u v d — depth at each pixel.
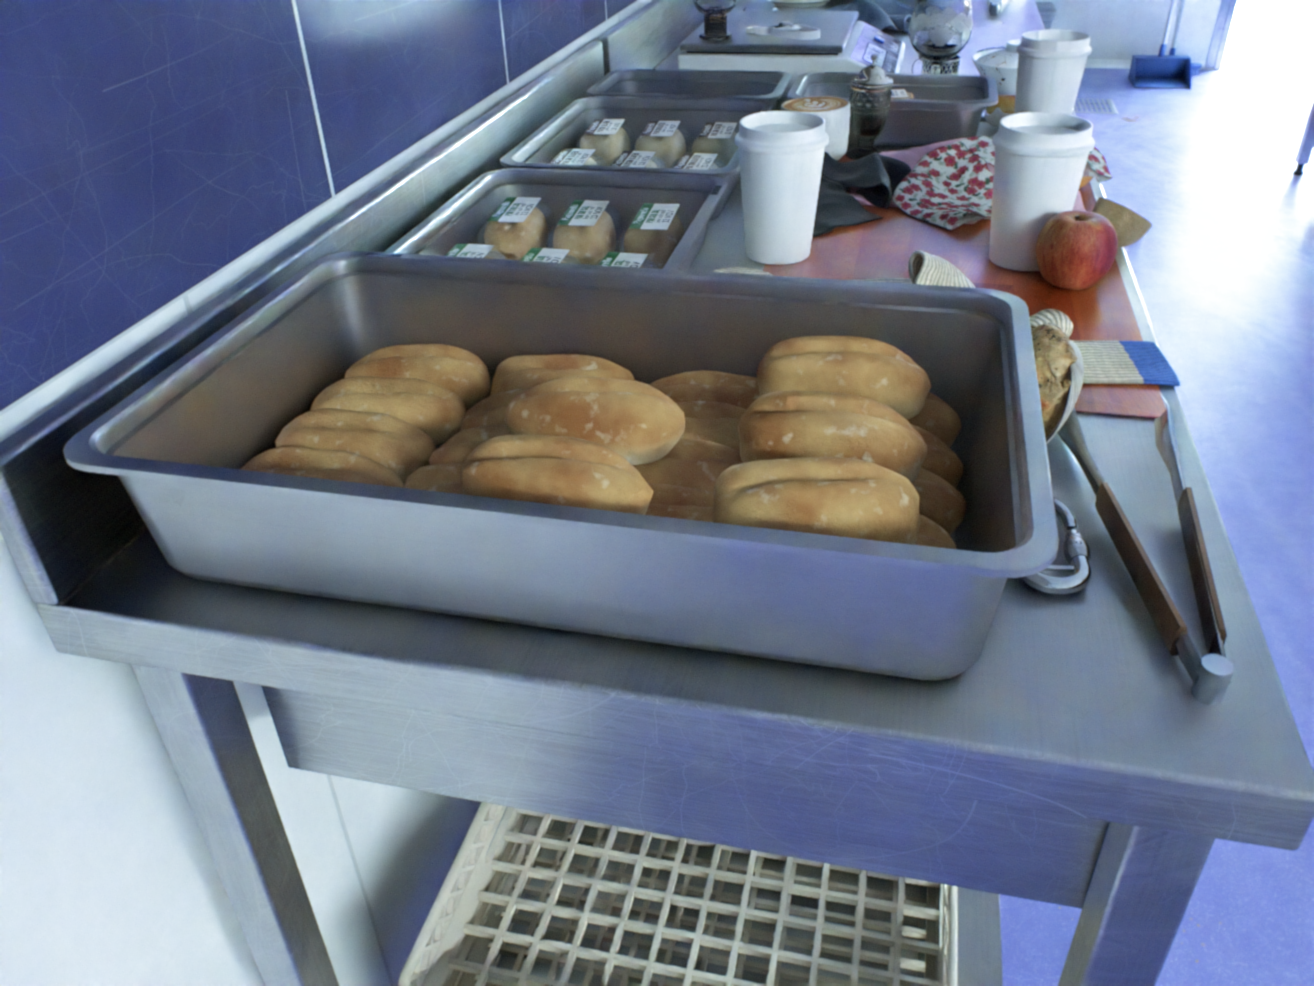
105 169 0.670
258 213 0.832
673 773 0.675
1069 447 0.712
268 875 0.791
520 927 1.217
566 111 1.326
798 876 1.240
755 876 1.241
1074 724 0.517
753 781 0.662
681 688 0.547
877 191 1.189
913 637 0.520
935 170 1.197
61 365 0.652
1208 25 5.529
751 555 0.511
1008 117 0.980
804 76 1.449
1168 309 3.068
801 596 0.520
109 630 0.619
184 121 0.737
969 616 0.505
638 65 1.731
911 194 1.163
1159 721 0.517
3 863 0.649
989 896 1.231
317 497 0.536
